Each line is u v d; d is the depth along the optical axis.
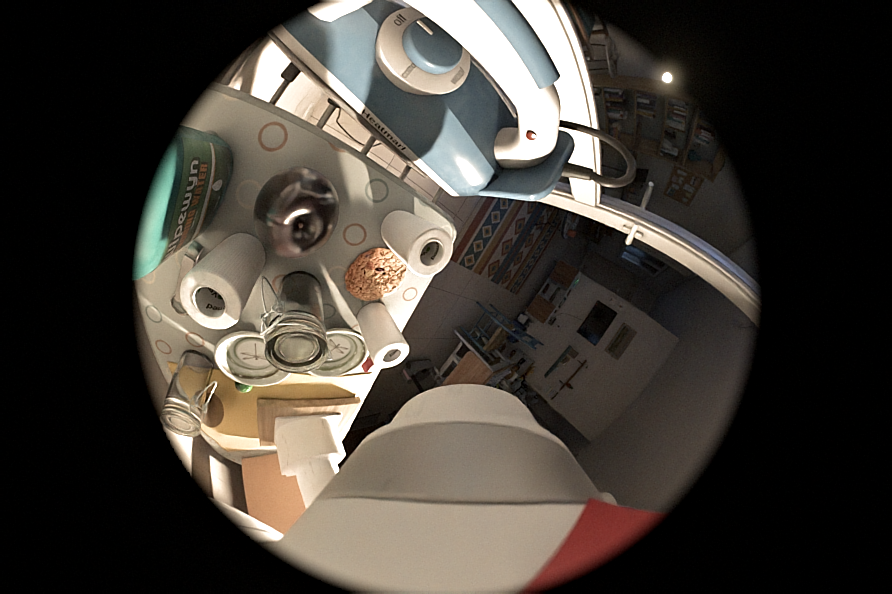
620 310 2.343
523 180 0.129
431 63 0.056
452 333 2.164
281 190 0.068
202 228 0.057
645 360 1.875
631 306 2.223
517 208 1.595
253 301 0.122
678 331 1.643
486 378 1.575
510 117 0.113
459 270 1.598
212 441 0.111
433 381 2.712
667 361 1.566
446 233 0.137
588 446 2.012
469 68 0.072
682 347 1.345
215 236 0.076
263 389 0.166
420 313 1.602
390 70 0.056
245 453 0.176
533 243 2.175
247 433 0.167
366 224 0.162
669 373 1.359
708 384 0.570
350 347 0.223
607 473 1.104
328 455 0.197
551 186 0.115
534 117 0.071
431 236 0.130
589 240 3.873
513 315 3.213
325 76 0.061
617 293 3.948
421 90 0.071
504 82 0.057
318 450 0.185
